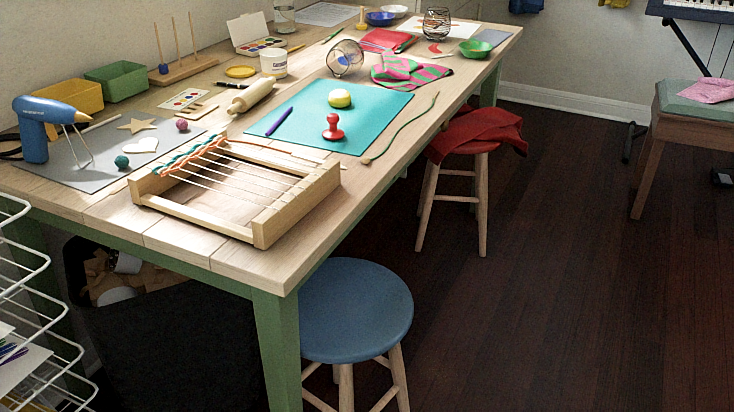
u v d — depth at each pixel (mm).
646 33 2846
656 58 2881
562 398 1533
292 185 924
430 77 1493
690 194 2447
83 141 1061
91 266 1267
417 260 2030
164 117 1261
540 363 1636
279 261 836
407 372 1600
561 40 3041
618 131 2977
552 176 2561
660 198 2416
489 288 1908
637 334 1739
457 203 2356
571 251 2090
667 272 1996
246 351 1361
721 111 1957
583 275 1974
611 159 2709
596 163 2673
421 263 2016
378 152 1135
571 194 2432
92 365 1582
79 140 1152
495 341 1705
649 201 2394
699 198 2421
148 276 1207
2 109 1183
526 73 3211
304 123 1239
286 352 966
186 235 887
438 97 1386
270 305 908
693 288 1925
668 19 2368
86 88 1291
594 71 3044
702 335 1740
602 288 1918
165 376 1274
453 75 1519
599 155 2743
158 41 1404
